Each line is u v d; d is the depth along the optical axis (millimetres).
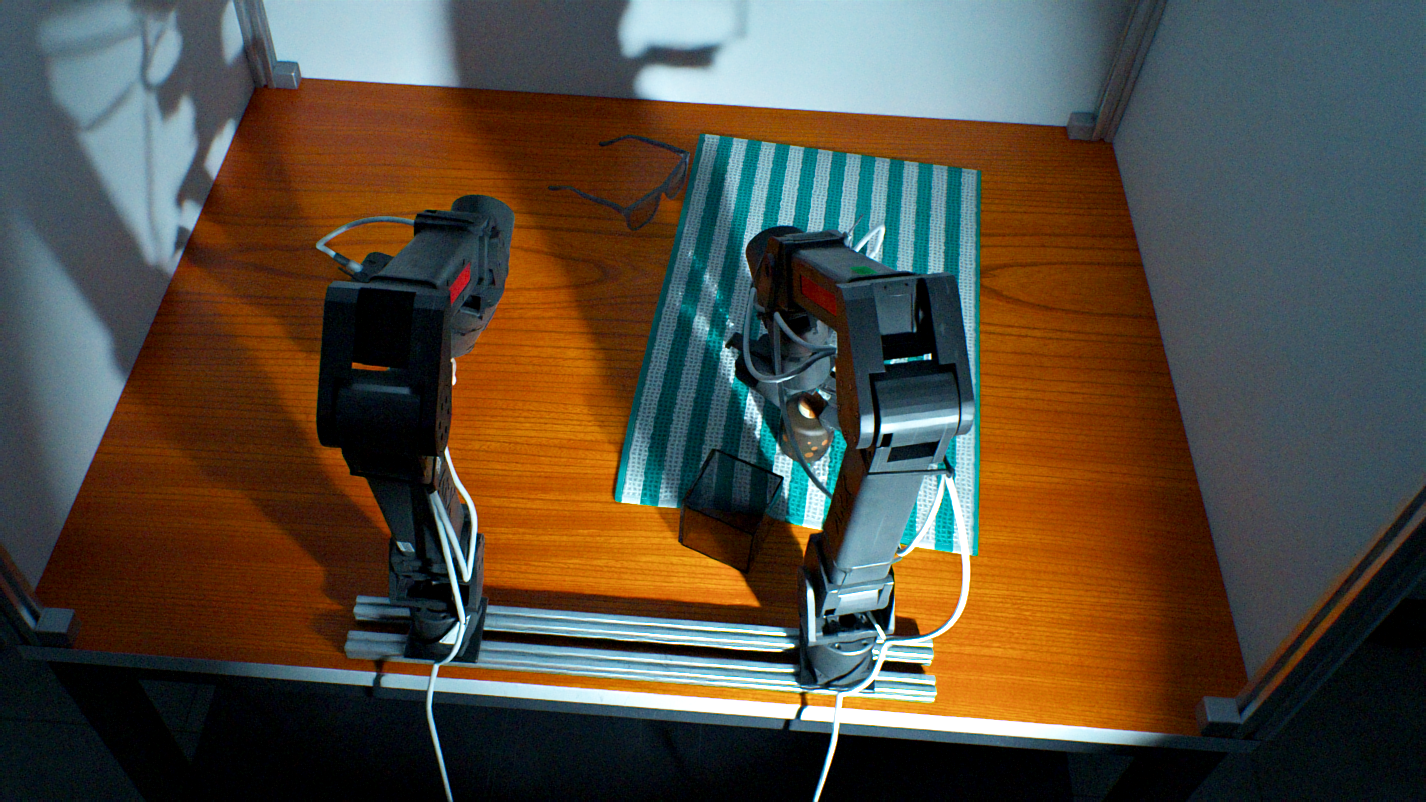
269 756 1687
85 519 1308
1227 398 1313
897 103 1748
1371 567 968
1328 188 1134
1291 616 1147
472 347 1254
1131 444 1403
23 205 1182
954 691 1207
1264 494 1216
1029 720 1190
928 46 1674
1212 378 1354
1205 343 1379
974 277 1560
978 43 1666
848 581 1080
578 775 1680
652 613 1254
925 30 1656
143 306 1457
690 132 1730
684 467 1365
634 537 1310
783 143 1719
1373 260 1051
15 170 1164
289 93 1763
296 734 1708
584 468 1364
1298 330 1171
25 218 1187
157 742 1446
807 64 1710
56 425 1274
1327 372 1113
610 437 1392
